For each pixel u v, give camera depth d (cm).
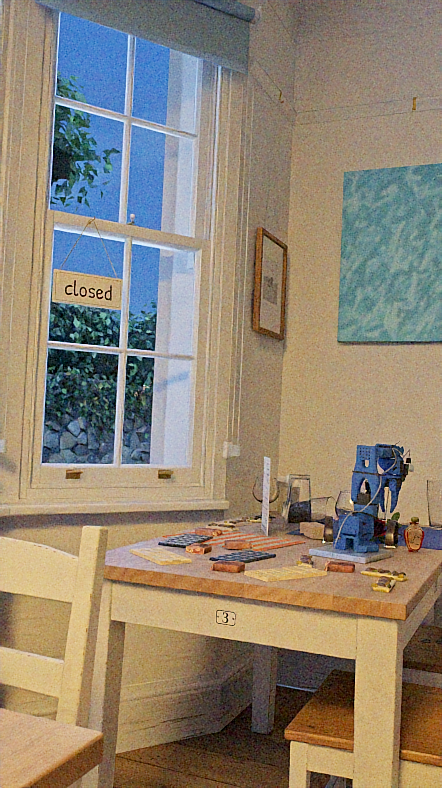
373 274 301.4
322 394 311.5
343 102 314.8
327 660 302.5
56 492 231.8
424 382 295.9
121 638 163.4
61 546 232.4
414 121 303.0
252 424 287.6
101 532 105.9
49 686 104.8
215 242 263.6
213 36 256.8
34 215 229.0
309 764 149.5
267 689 258.5
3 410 221.1
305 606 140.8
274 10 297.7
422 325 293.0
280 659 310.0
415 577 158.5
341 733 149.5
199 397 261.3
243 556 169.9
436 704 167.8
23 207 225.6
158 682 248.8
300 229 319.0
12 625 224.1
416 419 296.4
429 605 179.6
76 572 105.7
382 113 307.4
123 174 254.4
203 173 269.3
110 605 158.9
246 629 147.3
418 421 296.0
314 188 317.6
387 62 308.5
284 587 143.0
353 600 137.2
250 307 282.5
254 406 289.1
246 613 147.5
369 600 136.2
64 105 244.7
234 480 272.3
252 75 277.8
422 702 168.7
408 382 298.3
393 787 135.9
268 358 302.3
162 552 171.1
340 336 305.2
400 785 143.9
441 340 289.9
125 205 253.6
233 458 270.8
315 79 320.1
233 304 267.1
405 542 192.3
